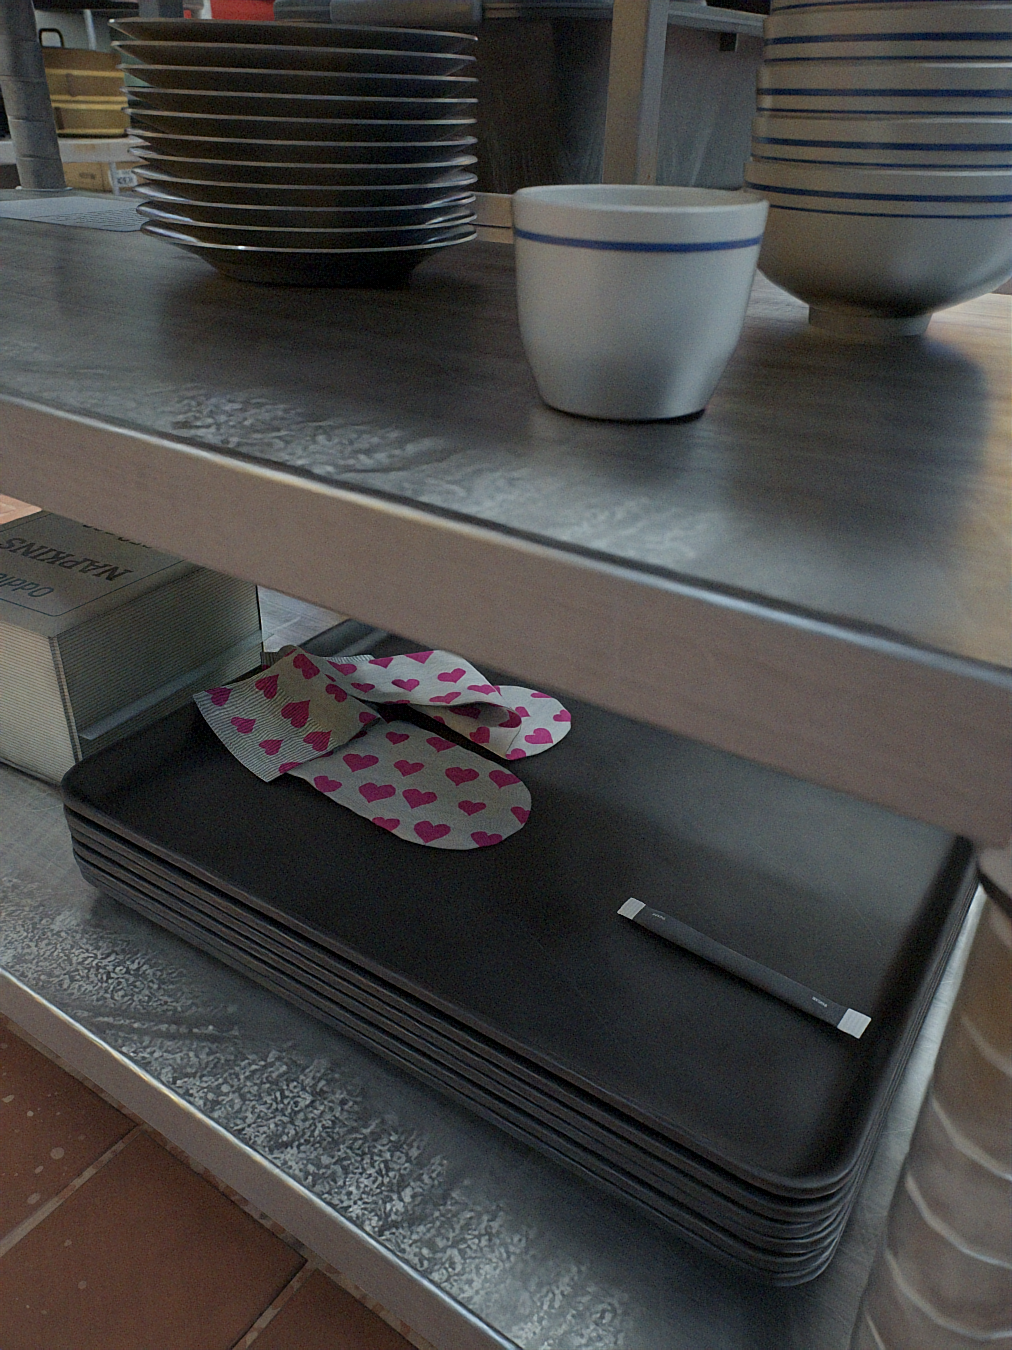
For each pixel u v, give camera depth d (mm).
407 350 366
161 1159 677
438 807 529
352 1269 398
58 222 648
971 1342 231
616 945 449
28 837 581
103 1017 471
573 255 265
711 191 304
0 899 537
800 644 186
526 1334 355
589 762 572
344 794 537
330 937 423
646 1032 408
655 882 486
